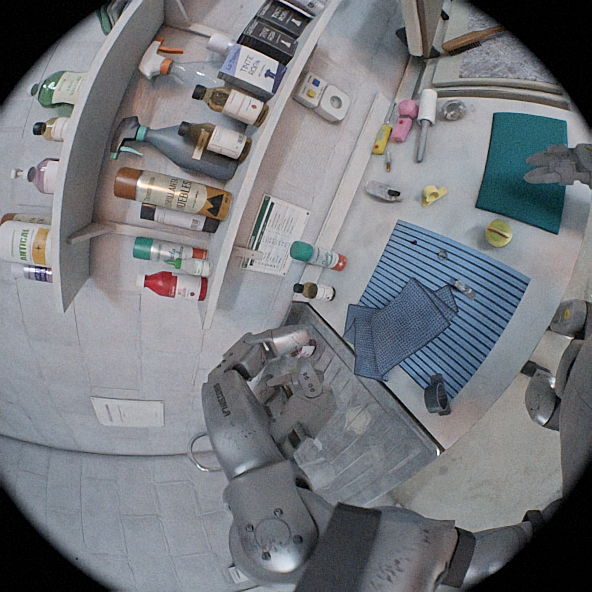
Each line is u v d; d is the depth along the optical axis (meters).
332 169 0.579
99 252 0.420
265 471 0.091
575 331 0.223
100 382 0.574
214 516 0.733
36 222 0.252
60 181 0.199
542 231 0.214
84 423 0.610
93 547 0.289
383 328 0.470
